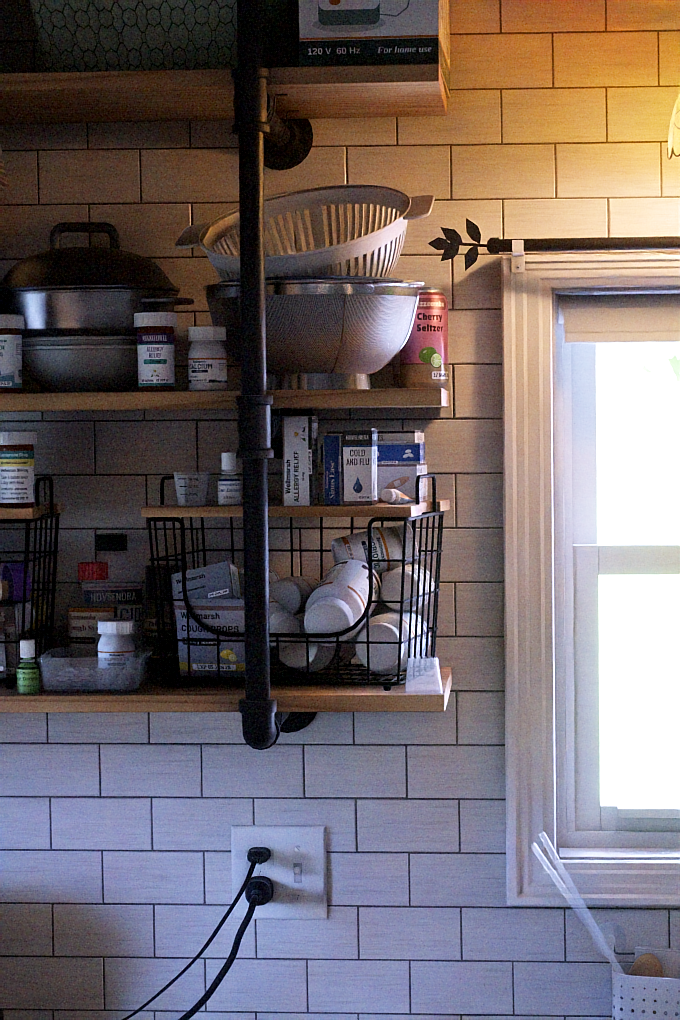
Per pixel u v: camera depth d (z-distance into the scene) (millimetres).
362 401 2591
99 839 2929
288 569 2901
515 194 2866
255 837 2909
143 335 2615
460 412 2879
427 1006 2908
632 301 2875
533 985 2897
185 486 2705
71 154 2901
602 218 2859
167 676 2724
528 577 2867
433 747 2896
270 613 2686
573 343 2878
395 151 2874
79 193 2903
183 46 2640
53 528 2921
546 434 2863
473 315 2874
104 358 2716
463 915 2901
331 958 2915
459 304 2875
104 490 2914
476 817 2895
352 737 2903
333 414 2890
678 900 2862
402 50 2590
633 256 2839
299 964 2917
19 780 2933
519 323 2855
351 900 2910
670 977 2872
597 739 2949
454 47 2864
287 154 2877
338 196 2818
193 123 2890
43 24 2649
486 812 2894
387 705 2601
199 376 2610
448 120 2868
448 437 2881
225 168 2889
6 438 2683
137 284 2698
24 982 2942
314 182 2882
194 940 2925
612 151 2855
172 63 2645
